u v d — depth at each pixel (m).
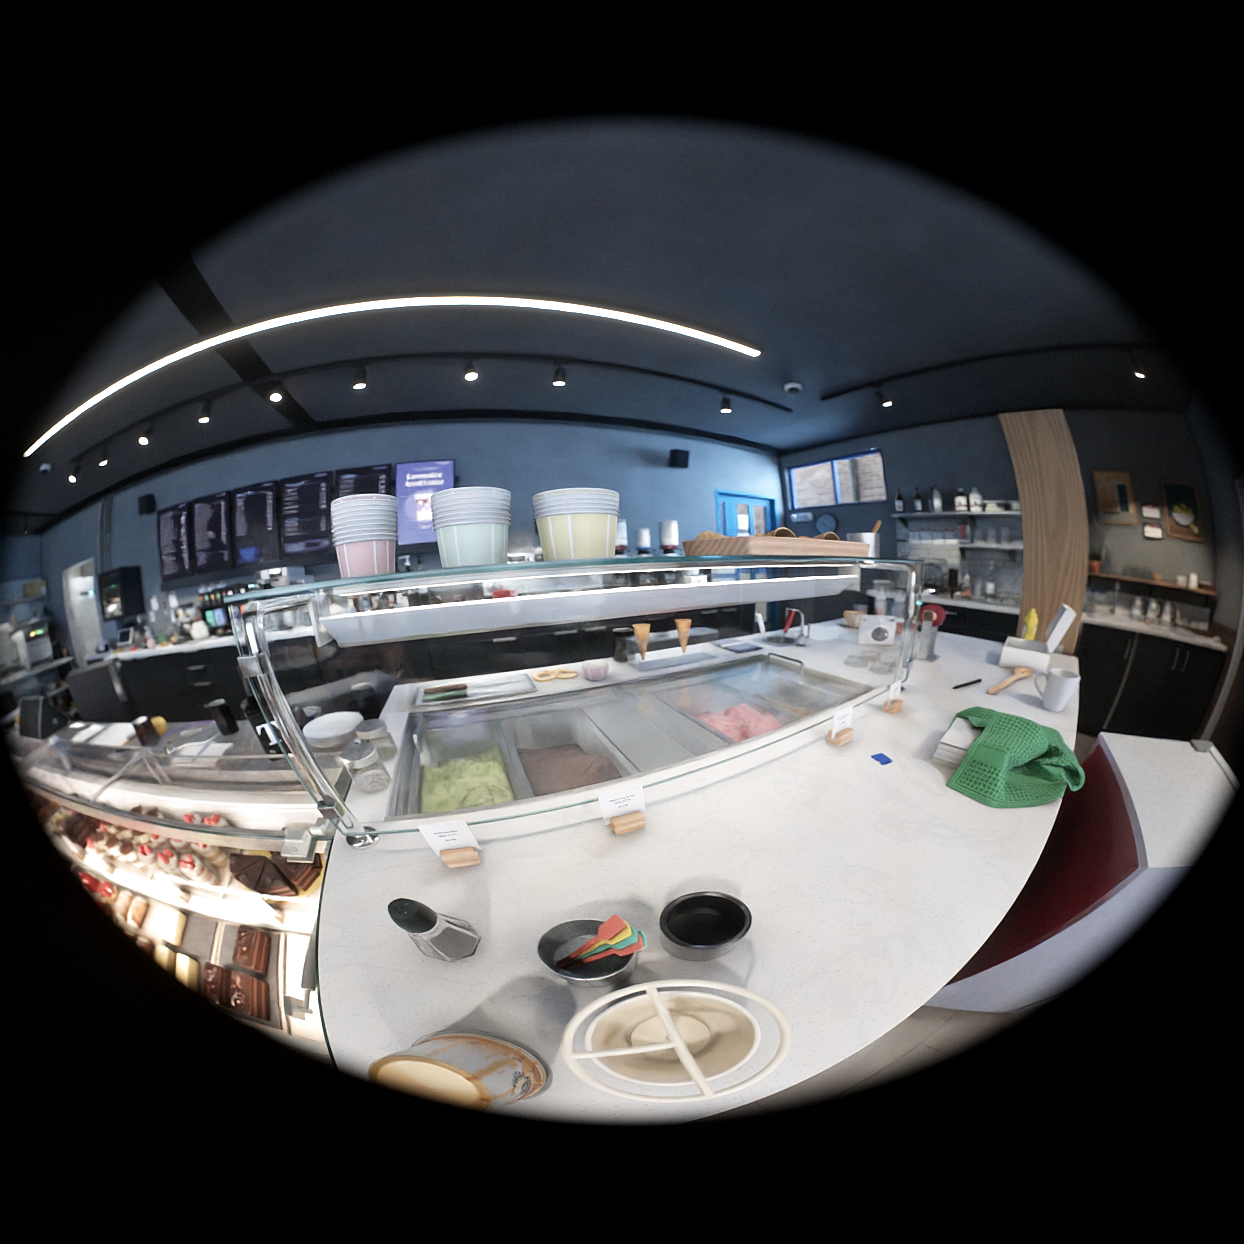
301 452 1.808
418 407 1.873
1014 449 0.627
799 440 3.027
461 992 0.090
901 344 0.994
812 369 1.536
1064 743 0.289
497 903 0.216
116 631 0.995
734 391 2.008
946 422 1.839
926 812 0.284
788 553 0.444
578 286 0.831
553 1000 0.098
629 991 0.076
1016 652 0.653
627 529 3.136
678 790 0.424
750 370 1.666
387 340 0.966
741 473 3.529
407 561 2.297
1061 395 0.700
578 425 2.721
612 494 0.366
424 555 2.482
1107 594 1.019
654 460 3.095
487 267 0.602
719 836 0.323
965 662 0.788
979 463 1.747
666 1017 0.053
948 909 0.125
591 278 0.776
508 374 1.644
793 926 0.171
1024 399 1.000
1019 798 0.231
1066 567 0.621
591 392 2.049
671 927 0.189
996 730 0.332
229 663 1.368
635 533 3.175
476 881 0.244
